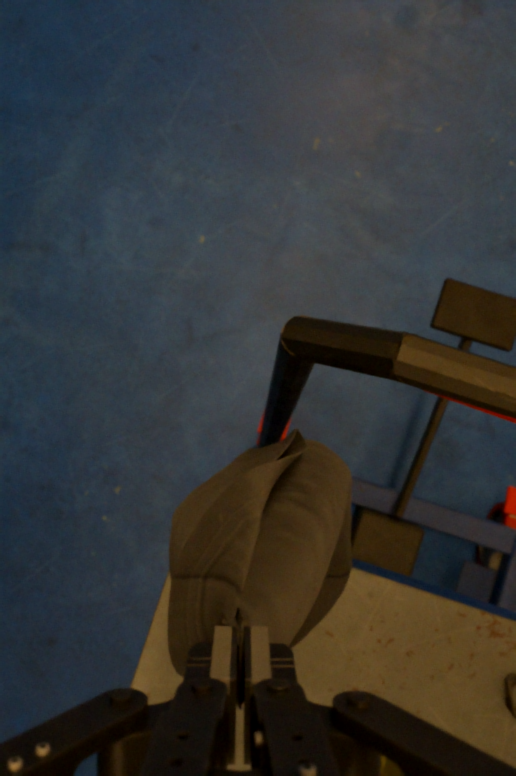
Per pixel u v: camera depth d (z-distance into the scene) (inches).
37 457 53.49
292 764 5.51
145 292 53.99
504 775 5.76
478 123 54.11
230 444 53.21
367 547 43.83
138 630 52.61
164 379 53.59
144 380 53.63
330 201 54.05
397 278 53.61
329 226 53.94
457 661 21.27
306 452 19.71
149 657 21.48
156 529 52.99
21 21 55.40
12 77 55.16
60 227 54.42
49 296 54.15
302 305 53.66
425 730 6.39
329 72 54.60
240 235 54.06
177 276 54.00
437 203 53.85
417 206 53.87
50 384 53.77
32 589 52.96
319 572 14.16
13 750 5.98
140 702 6.78
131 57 55.03
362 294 53.60
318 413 53.19
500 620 21.30
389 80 54.46
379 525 43.88
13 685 52.60
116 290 54.05
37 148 54.81
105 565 52.93
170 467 53.22
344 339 15.26
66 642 52.69
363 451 52.95
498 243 53.57
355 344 15.03
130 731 6.59
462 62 54.40
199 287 53.92
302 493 16.23
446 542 52.45
